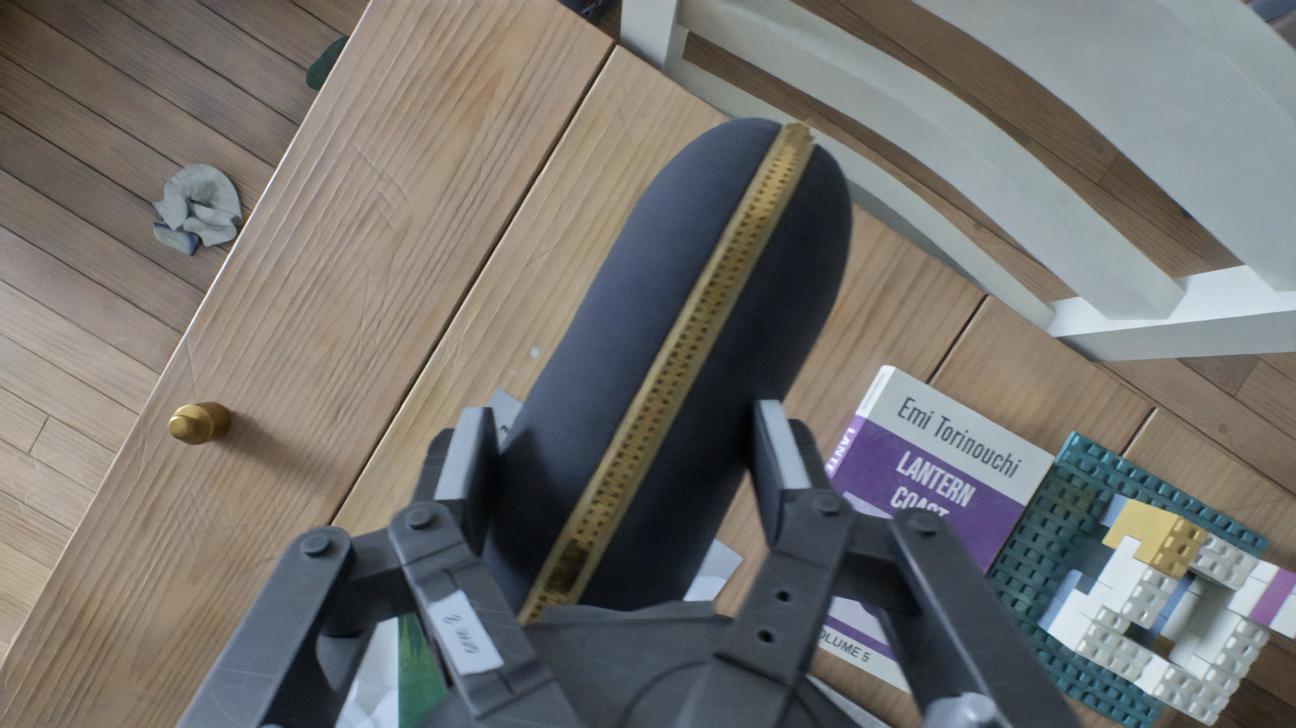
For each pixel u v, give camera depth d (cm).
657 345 16.8
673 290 17.1
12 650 47.6
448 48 43.9
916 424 45.0
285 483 46.7
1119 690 49.4
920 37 115.3
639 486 16.4
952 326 46.6
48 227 115.5
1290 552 49.0
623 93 44.4
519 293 45.7
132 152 114.5
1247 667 43.0
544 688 9.7
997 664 11.0
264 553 47.3
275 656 11.0
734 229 17.4
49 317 117.2
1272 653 129.2
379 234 45.0
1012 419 47.4
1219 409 123.7
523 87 44.2
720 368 16.9
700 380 16.8
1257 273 33.2
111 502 46.6
